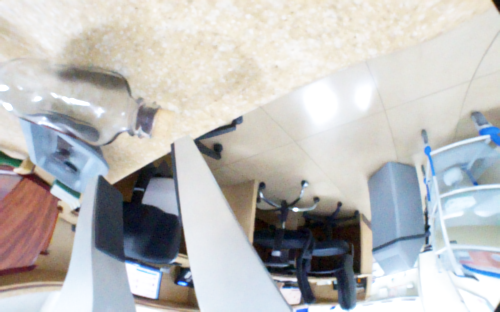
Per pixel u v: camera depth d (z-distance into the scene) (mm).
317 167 1688
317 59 93
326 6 69
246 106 124
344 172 1713
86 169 217
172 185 967
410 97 971
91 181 76
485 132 855
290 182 1936
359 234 2768
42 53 87
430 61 731
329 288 2885
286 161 1658
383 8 61
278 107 1207
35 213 298
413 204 1323
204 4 75
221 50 95
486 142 890
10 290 669
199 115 134
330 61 93
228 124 1368
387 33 71
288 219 2820
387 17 64
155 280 1390
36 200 300
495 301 1707
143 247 736
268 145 1512
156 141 162
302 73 101
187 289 1792
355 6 65
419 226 1231
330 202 2249
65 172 235
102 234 64
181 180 66
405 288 3519
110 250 65
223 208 57
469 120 969
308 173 1777
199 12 78
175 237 788
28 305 3011
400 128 1197
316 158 1586
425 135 1098
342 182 1858
